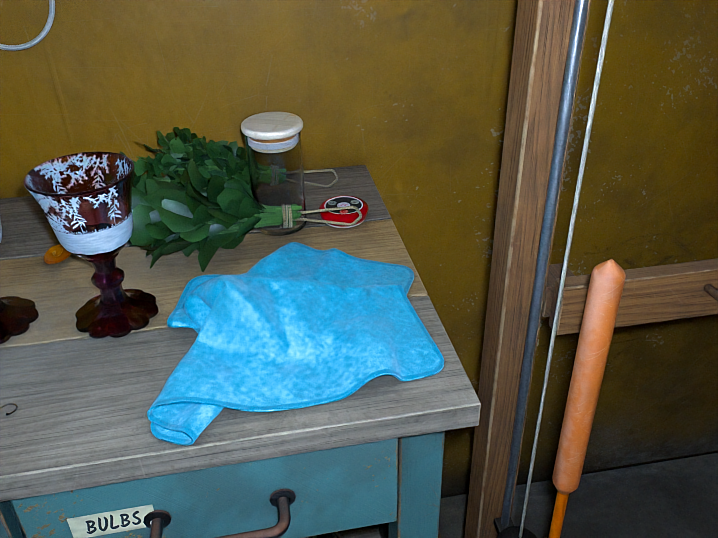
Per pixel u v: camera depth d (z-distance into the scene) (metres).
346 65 0.946
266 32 0.904
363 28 0.924
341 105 0.975
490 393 0.776
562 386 1.368
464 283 1.186
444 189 1.079
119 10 0.858
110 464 0.545
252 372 0.611
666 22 1.001
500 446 0.816
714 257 1.260
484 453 0.827
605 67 1.020
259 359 0.624
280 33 0.908
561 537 1.392
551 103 0.591
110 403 0.597
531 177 0.626
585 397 0.582
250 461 0.589
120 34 0.873
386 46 0.943
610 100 1.051
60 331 0.685
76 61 0.880
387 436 0.587
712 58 1.046
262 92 0.944
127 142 0.947
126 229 0.639
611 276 0.518
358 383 0.595
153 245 0.739
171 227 0.720
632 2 0.976
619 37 1.000
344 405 0.589
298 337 0.640
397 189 1.064
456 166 1.061
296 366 0.625
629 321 0.718
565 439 0.617
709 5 1.000
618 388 1.402
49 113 0.908
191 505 0.604
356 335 0.640
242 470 0.593
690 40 1.023
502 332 0.720
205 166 0.865
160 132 0.863
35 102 0.897
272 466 0.598
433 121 1.014
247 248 0.815
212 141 0.880
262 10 0.888
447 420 0.591
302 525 0.647
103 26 0.864
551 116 0.597
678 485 1.497
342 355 0.630
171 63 0.902
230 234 0.773
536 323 0.682
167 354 0.652
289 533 0.649
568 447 0.618
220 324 0.633
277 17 0.896
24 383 0.622
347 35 0.925
